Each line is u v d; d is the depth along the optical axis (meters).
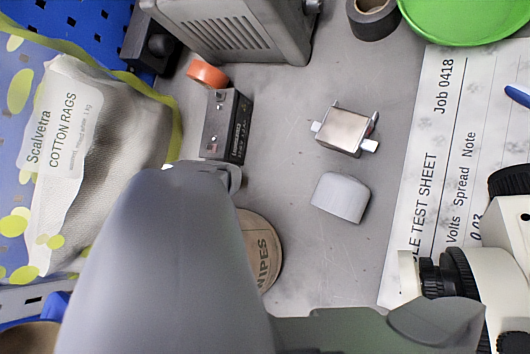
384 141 0.315
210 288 0.050
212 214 0.068
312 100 0.366
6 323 0.415
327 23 0.372
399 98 0.314
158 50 0.435
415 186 0.294
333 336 0.067
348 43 0.353
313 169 0.351
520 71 0.265
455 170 0.278
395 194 0.302
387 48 0.329
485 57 0.280
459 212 0.272
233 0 0.279
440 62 0.299
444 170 0.283
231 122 0.365
